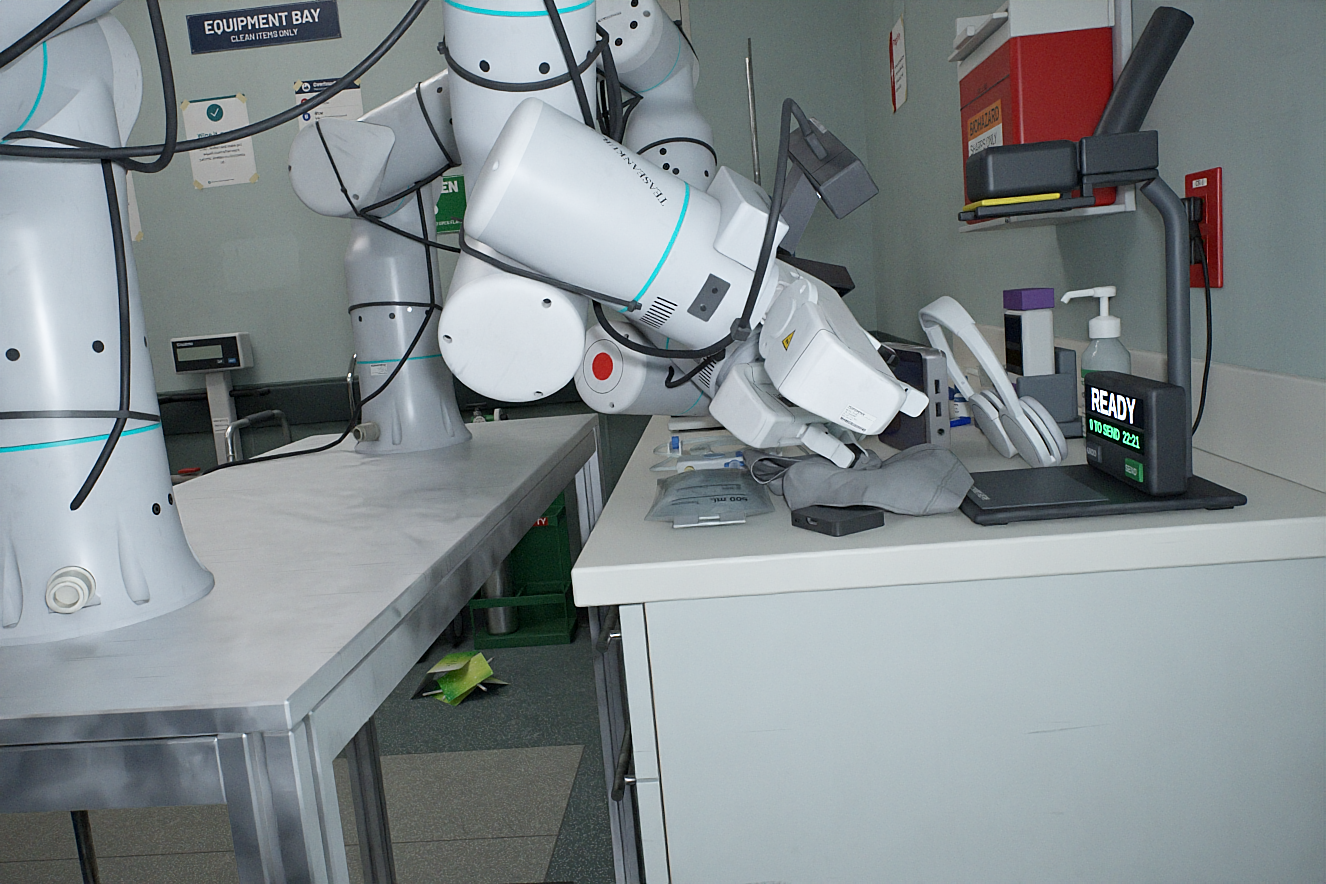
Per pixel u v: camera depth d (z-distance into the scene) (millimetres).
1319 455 822
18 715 513
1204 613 782
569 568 3466
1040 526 800
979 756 811
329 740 548
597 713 2761
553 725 2709
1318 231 826
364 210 1250
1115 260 1256
